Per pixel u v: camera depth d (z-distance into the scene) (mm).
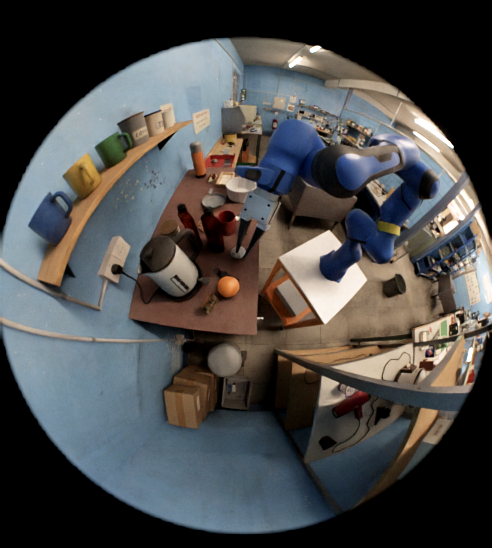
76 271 228
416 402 78
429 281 1779
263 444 536
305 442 504
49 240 88
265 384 1195
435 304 1576
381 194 1088
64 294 178
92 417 156
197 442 502
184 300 518
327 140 1638
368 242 402
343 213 1368
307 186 1110
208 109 698
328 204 1276
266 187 260
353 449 298
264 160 223
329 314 654
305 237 1760
